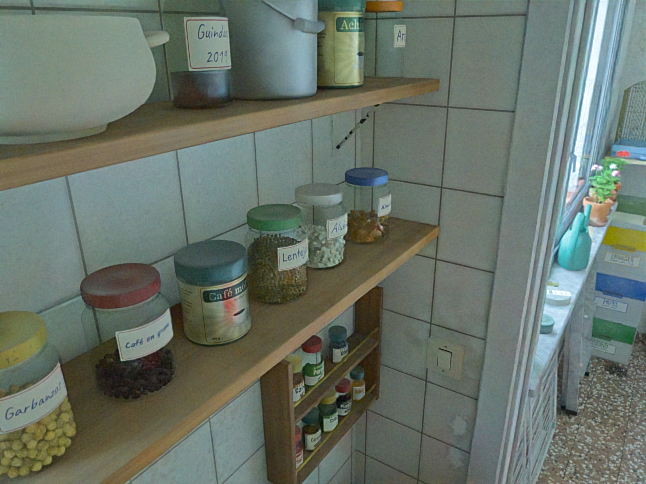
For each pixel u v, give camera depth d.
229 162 0.734
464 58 0.866
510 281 0.933
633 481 2.160
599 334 2.939
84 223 0.563
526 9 0.788
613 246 2.746
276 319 0.657
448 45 0.874
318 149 0.914
